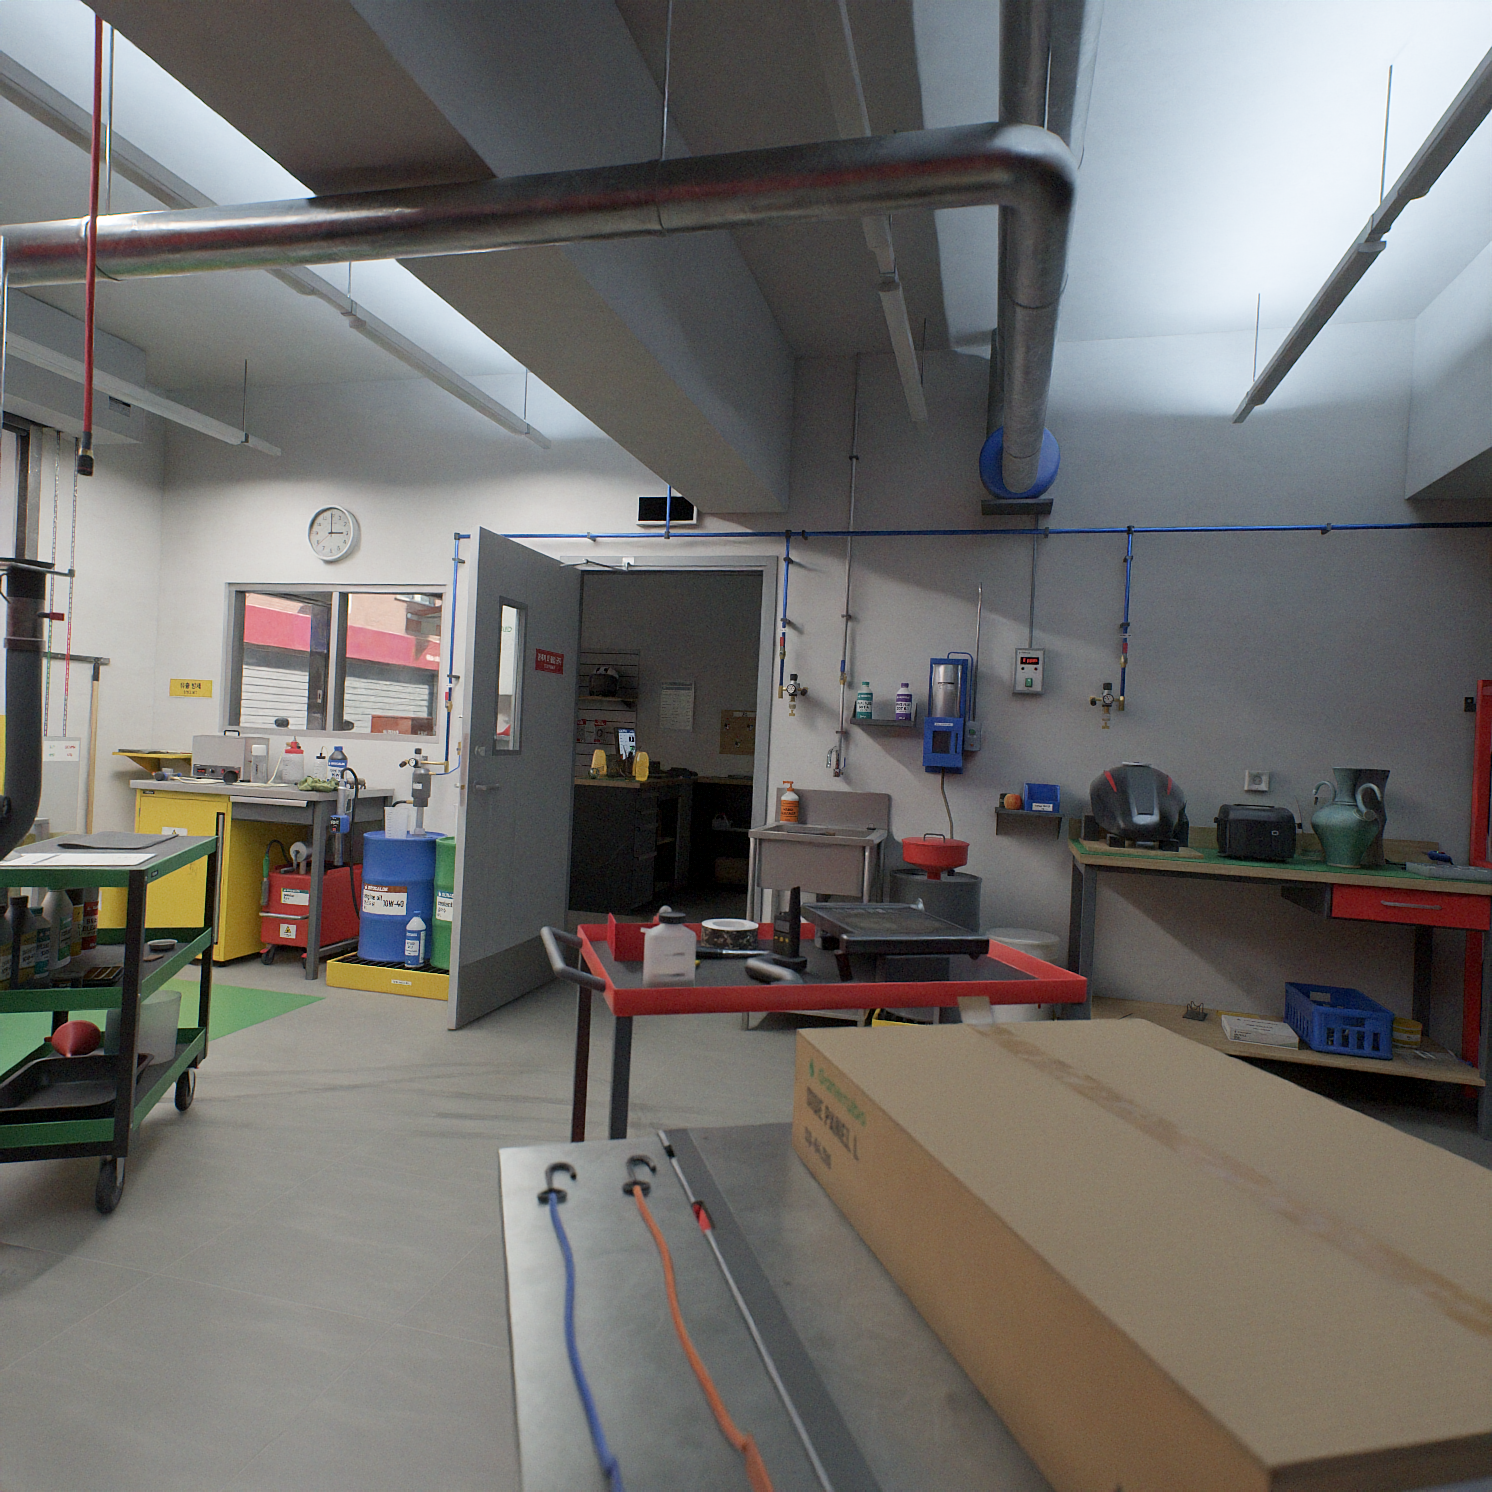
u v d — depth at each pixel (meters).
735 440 3.756
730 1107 3.315
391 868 4.614
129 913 2.417
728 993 1.616
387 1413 1.792
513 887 4.430
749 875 4.198
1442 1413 0.577
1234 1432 0.549
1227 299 3.938
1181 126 2.890
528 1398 0.770
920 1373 0.819
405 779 5.232
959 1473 0.711
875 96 2.809
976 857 4.464
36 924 2.588
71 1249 2.293
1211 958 4.209
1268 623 4.170
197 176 3.414
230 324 4.667
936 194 1.709
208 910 3.148
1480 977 3.831
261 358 5.081
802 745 4.679
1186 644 4.250
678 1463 0.708
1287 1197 0.844
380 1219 2.474
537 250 2.273
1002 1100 1.037
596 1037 4.004
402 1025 4.052
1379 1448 0.545
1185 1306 0.669
